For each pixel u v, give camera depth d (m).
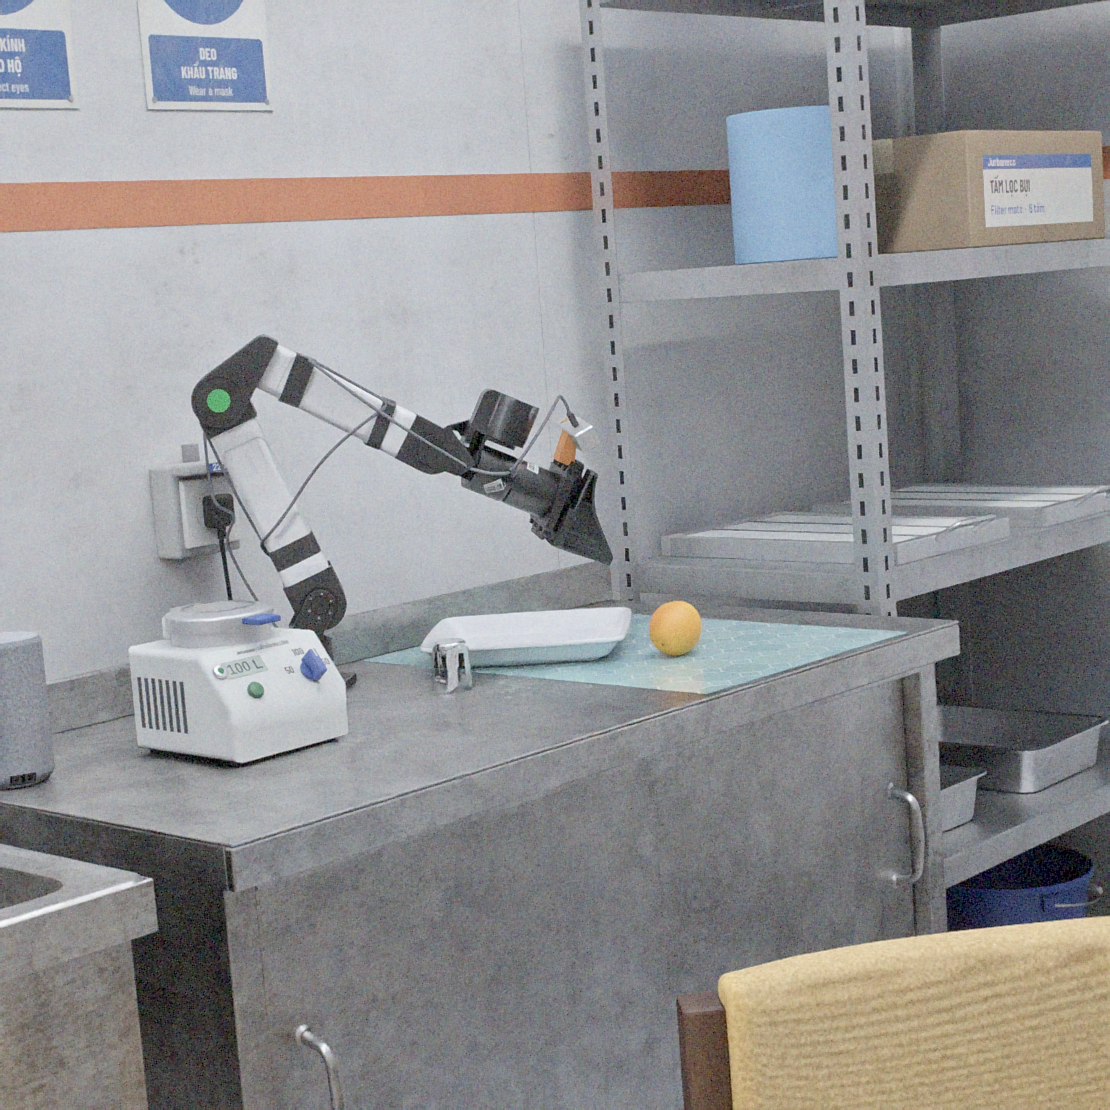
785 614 2.918
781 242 3.011
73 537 2.561
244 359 2.462
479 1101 2.193
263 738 2.224
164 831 1.961
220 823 1.974
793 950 2.626
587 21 3.082
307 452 2.828
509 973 2.219
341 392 2.502
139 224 2.616
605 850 2.326
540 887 2.250
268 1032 1.982
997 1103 1.653
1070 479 3.734
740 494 3.521
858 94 2.811
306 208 2.812
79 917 1.755
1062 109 3.645
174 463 2.653
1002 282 3.768
